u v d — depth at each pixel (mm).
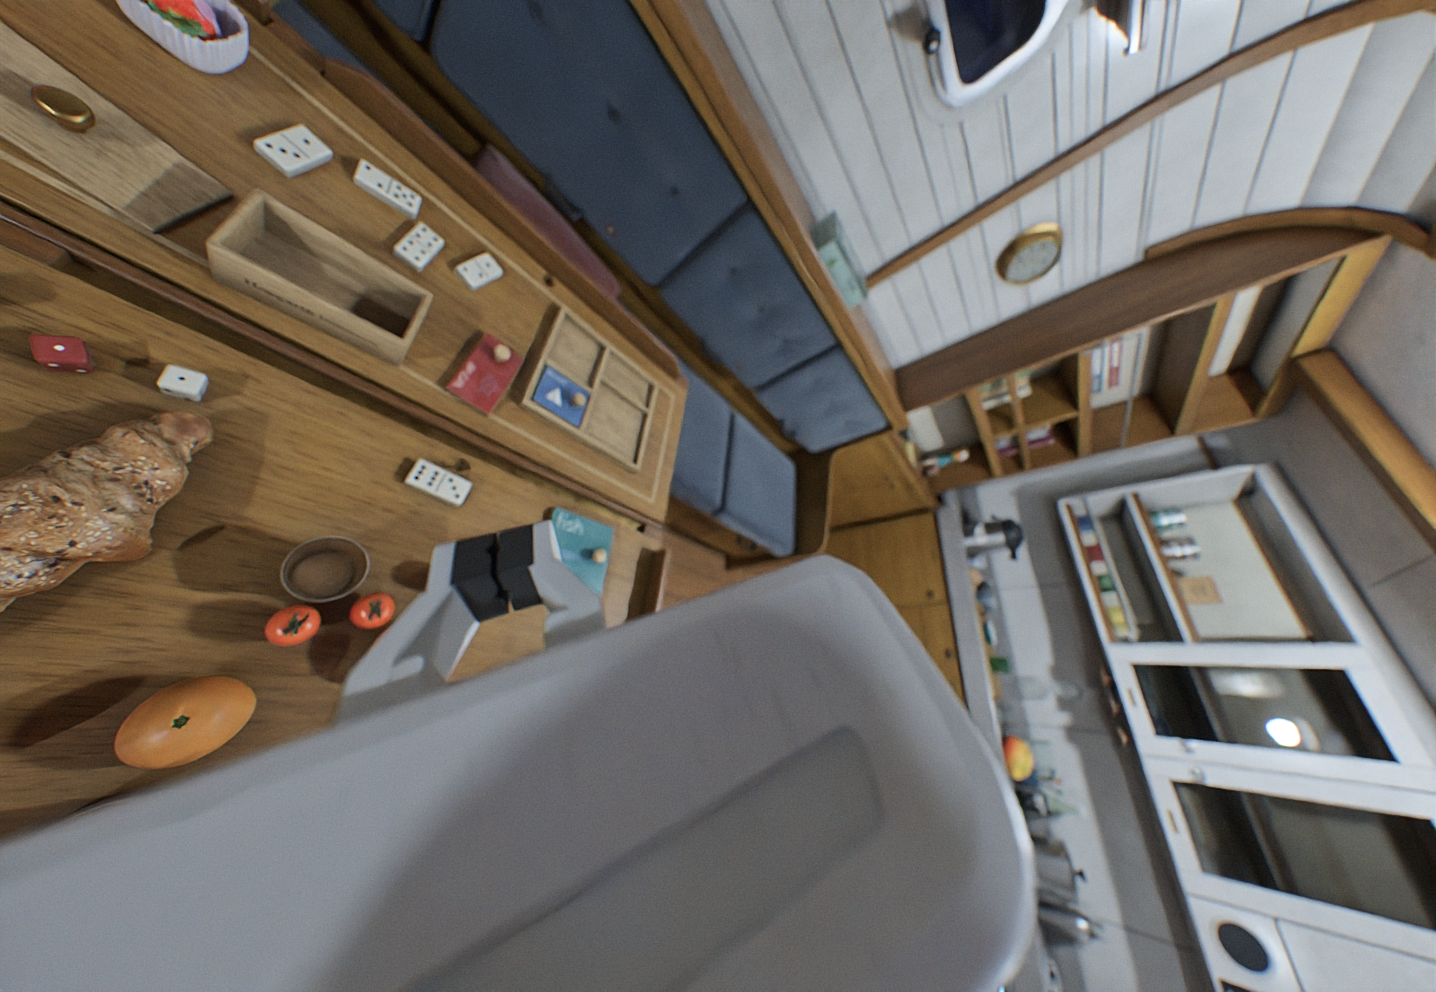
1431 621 1011
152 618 255
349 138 402
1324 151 843
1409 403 921
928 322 1415
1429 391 873
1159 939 1375
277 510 308
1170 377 1386
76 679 231
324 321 340
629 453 603
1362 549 1162
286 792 58
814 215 1124
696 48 643
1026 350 1281
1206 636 1555
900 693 80
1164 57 811
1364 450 990
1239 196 972
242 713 253
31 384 240
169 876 51
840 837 66
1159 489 1641
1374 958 989
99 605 242
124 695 242
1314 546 1301
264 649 289
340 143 395
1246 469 1470
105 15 294
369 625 310
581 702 73
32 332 244
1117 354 1218
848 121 949
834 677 84
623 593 546
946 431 1929
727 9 812
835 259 1043
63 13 279
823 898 58
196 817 55
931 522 2019
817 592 99
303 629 279
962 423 1865
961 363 1422
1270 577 1507
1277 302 1232
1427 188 770
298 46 385
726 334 1158
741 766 70
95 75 284
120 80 293
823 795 70
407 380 396
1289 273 937
